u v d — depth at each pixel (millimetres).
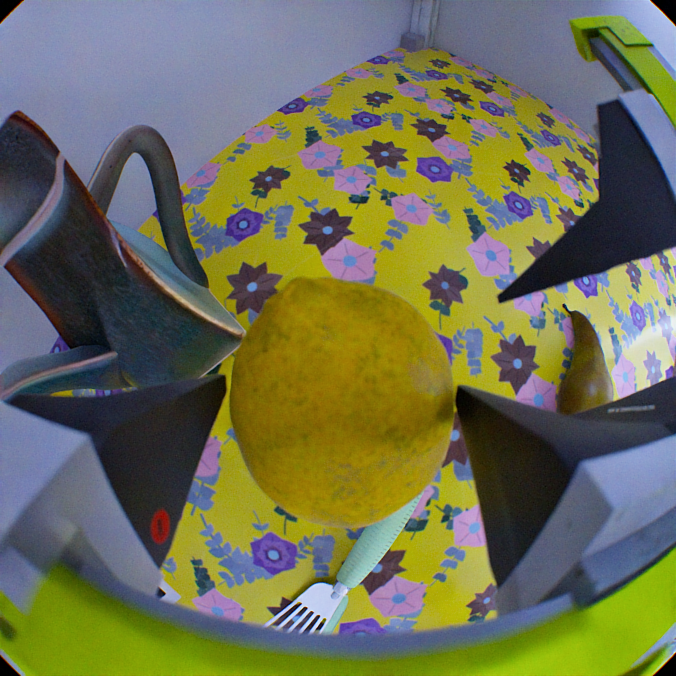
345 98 389
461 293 301
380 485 78
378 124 370
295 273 308
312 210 328
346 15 302
